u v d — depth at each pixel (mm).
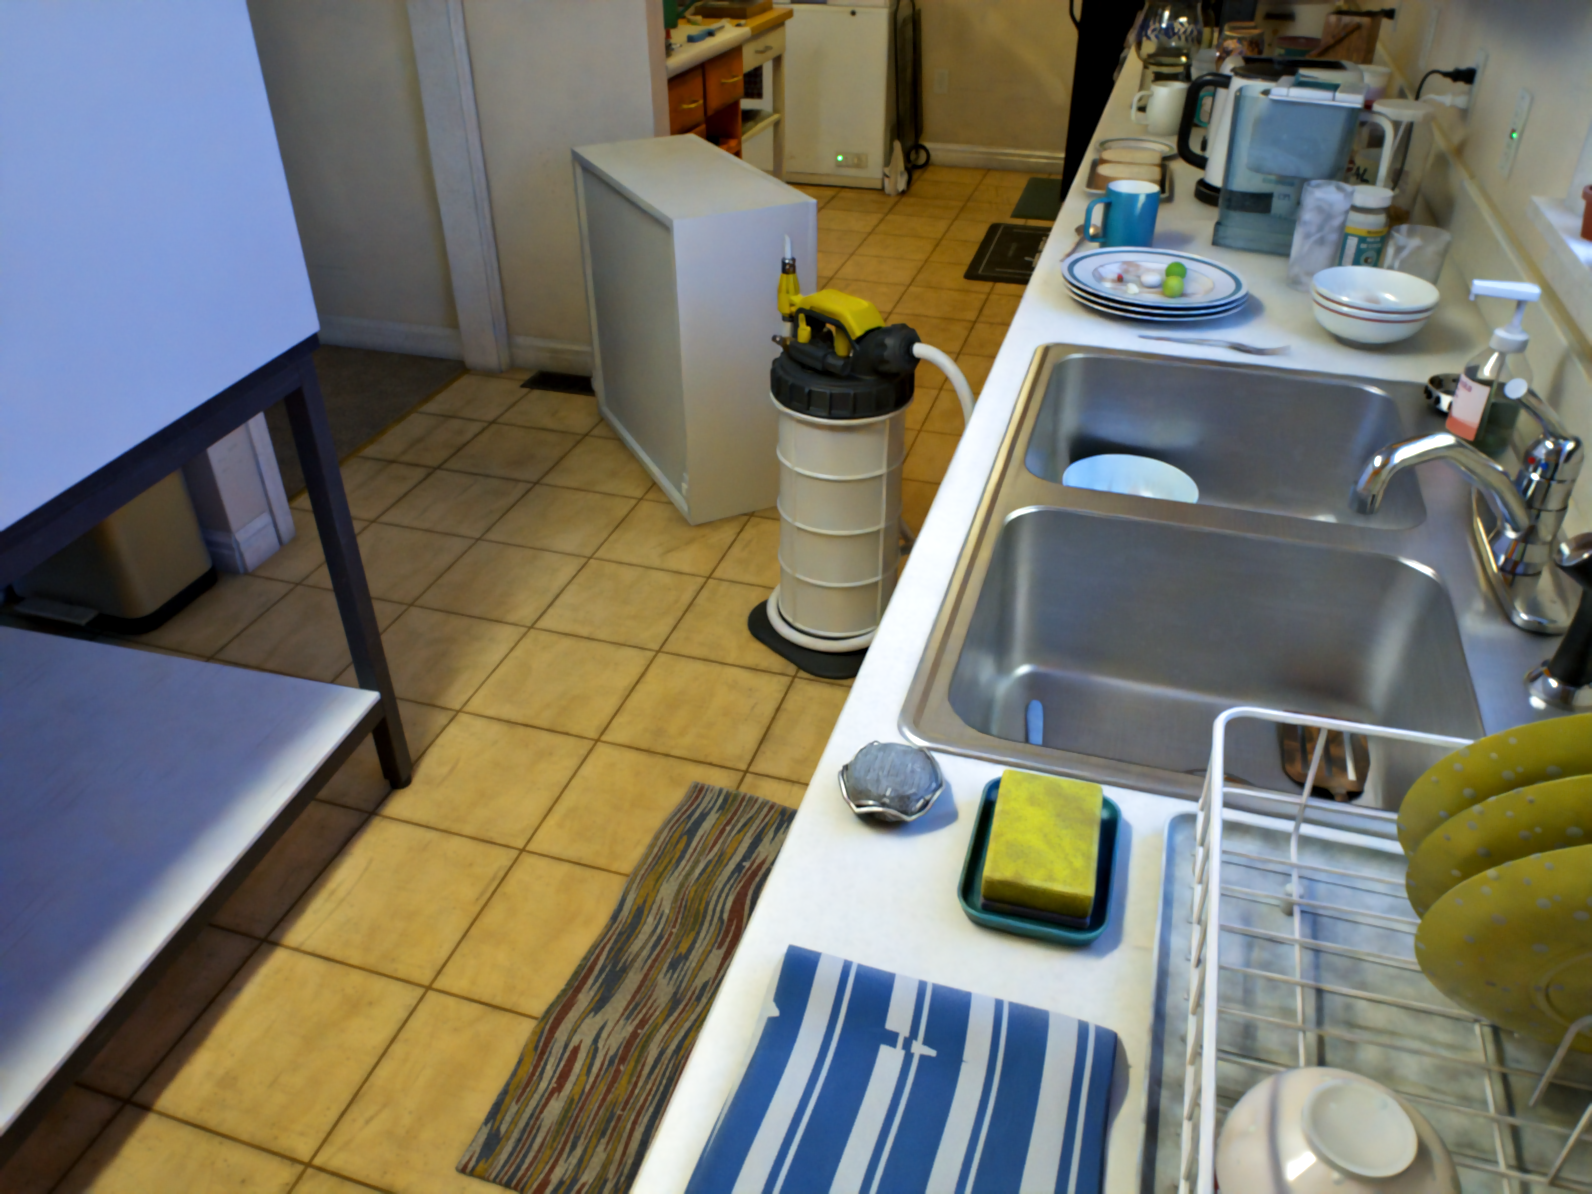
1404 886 756
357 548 1918
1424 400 1382
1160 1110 627
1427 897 618
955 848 793
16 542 1267
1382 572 1105
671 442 3003
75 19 1235
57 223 1253
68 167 1256
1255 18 3167
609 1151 1574
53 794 1829
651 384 3035
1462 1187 588
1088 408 1539
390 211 3670
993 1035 653
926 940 729
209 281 1487
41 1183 1539
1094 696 1226
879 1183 593
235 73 1477
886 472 2284
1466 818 569
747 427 2888
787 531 2401
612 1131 1599
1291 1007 680
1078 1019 670
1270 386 1456
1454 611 1017
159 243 1397
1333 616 1142
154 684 2063
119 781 1854
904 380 2207
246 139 1514
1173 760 1144
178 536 2623
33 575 2586
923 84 5803
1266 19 3122
